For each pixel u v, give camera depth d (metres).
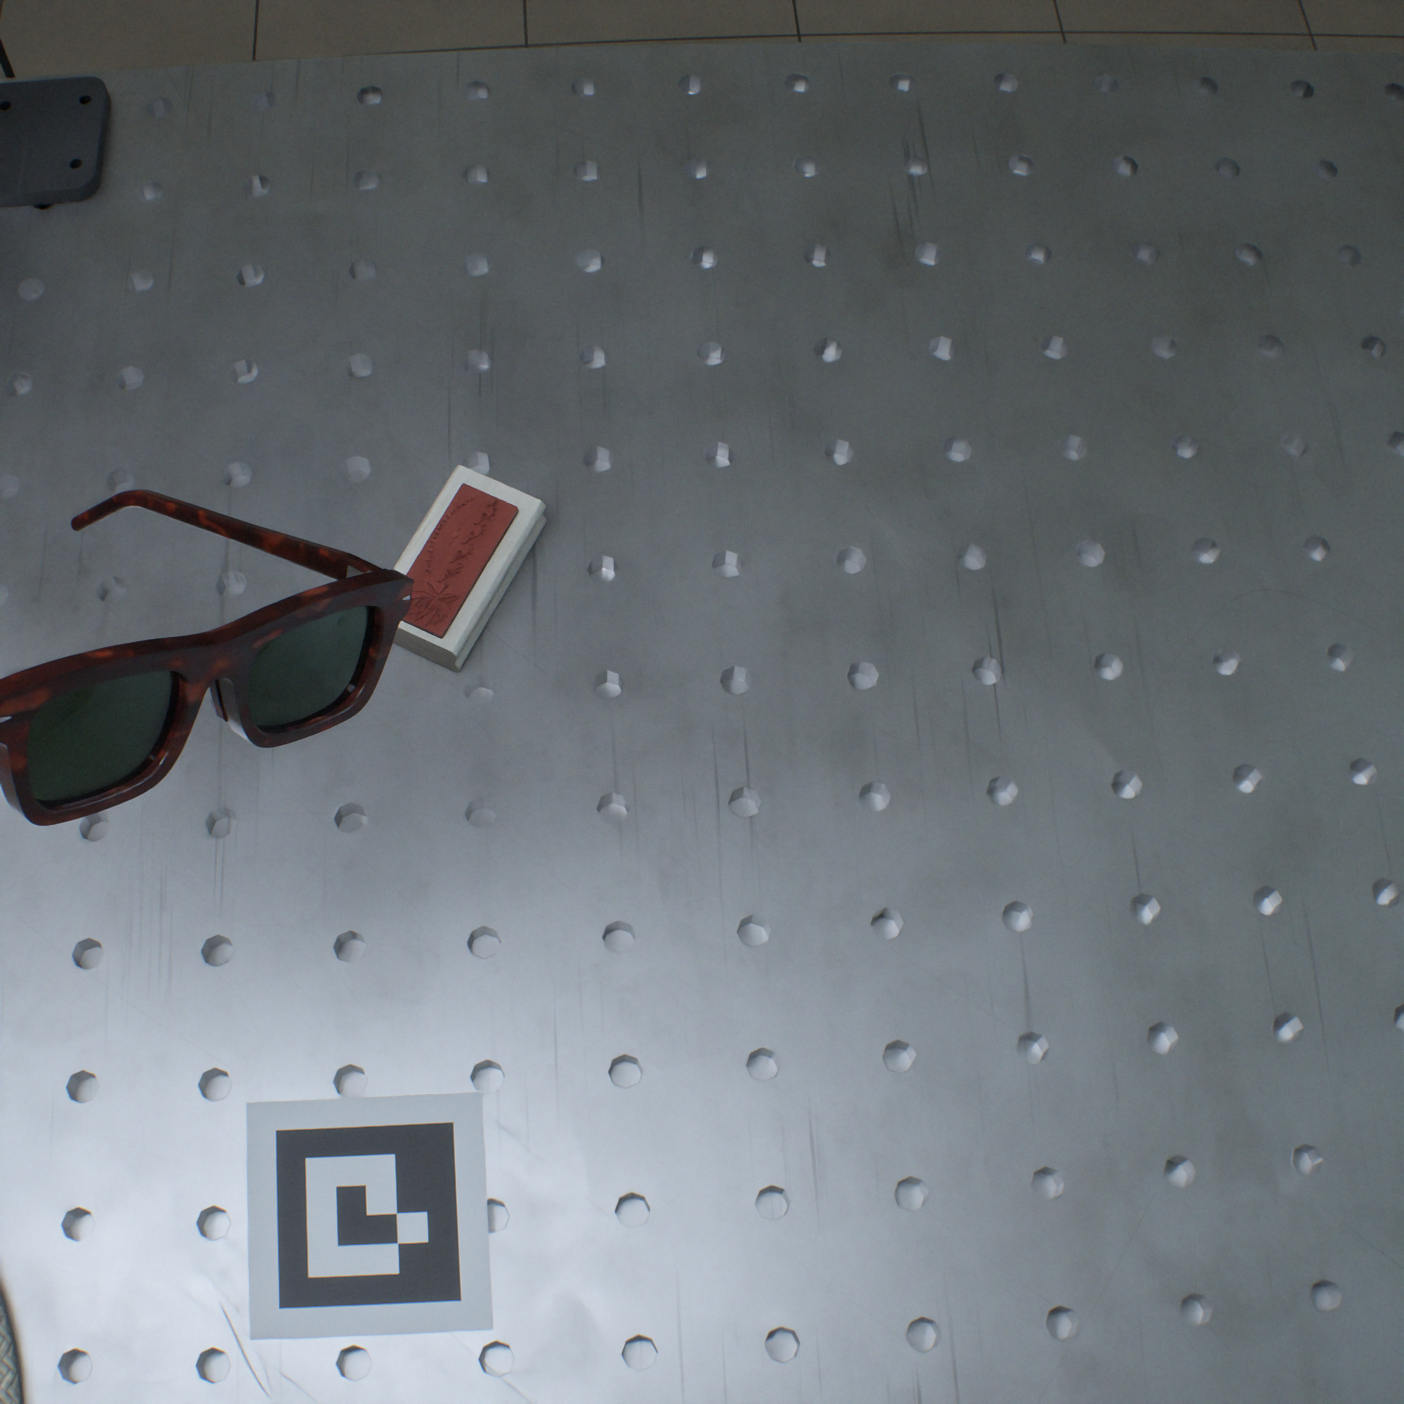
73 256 0.840
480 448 0.805
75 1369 0.660
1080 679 0.772
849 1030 0.711
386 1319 0.661
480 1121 0.692
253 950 0.714
